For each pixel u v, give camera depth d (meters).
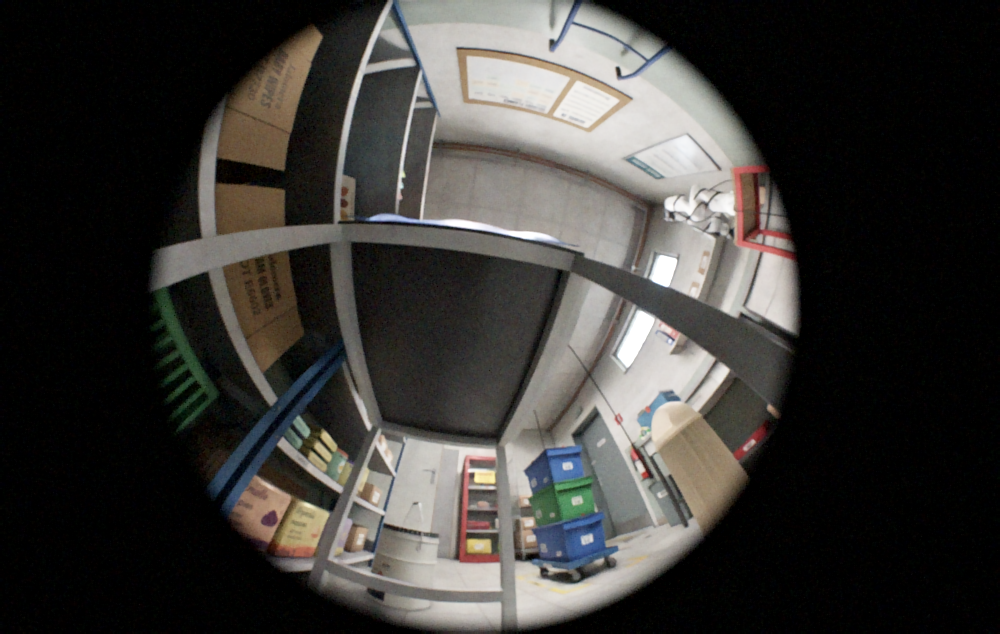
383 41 0.298
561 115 0.839
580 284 0.378
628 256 2.095
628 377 1.997
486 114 1.037
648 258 1.870
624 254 2.089
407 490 1.246
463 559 1.087
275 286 0.328
